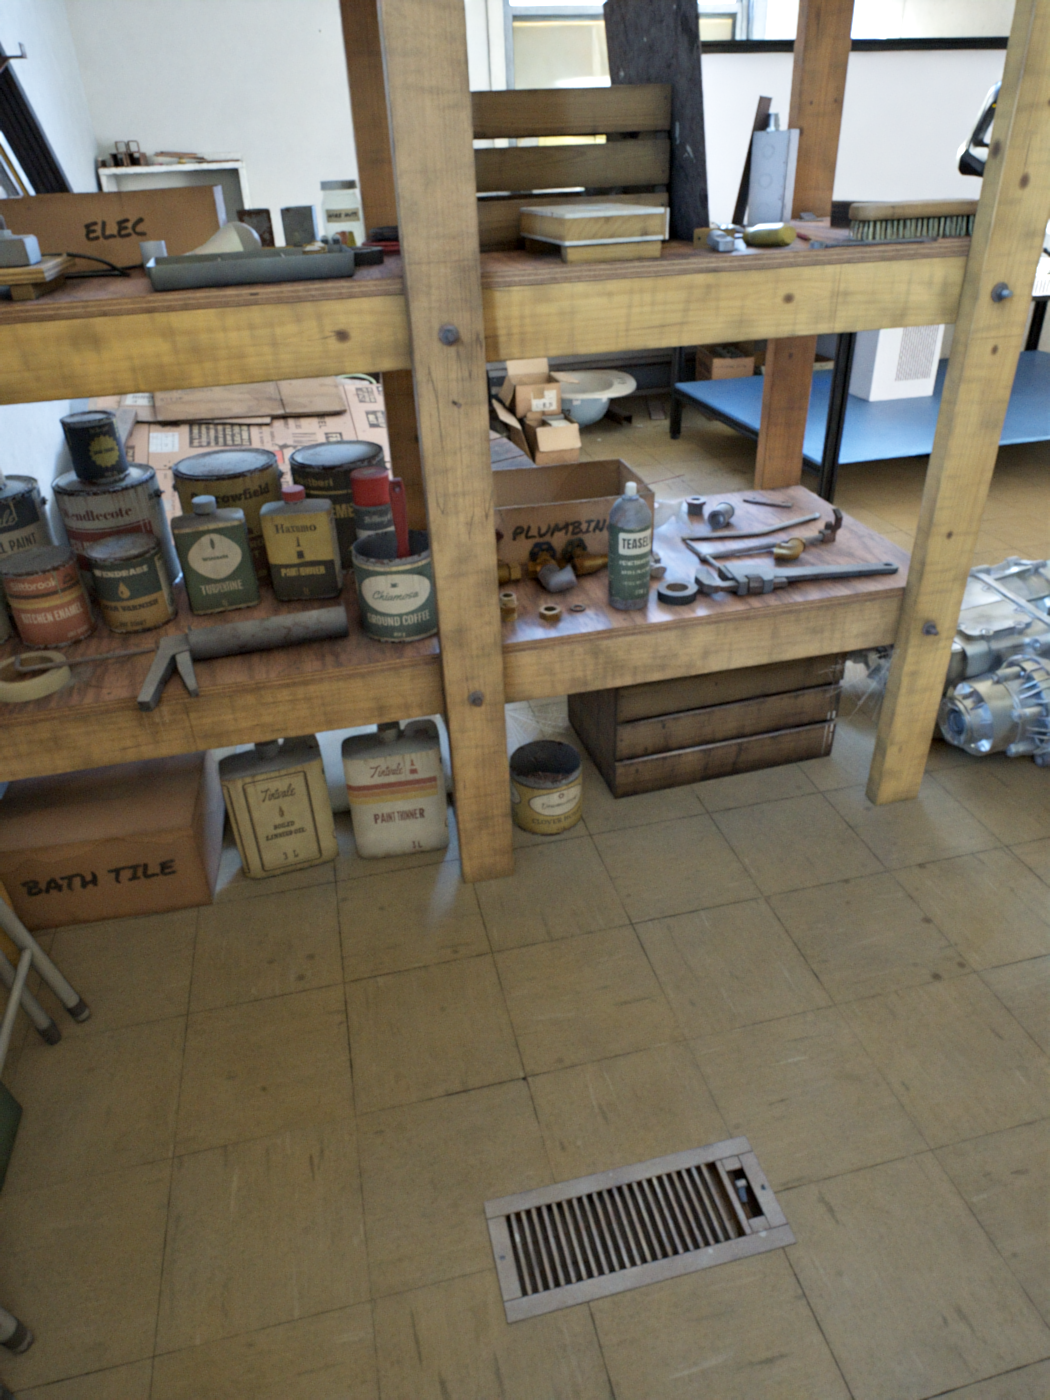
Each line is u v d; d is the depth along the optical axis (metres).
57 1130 1.171
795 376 1.820
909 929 1.414
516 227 1.310
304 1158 1.127
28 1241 1.049
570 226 1.107
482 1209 1.064
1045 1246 1.002
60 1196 1.095
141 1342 0.954
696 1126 1.144
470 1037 1.273
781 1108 1.161
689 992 1.326
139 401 2.566
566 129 1.262
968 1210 1.040
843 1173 1.084
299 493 1.453
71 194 1.392
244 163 3.629
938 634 1.507
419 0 0.927
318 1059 1.251
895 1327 0.939
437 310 1.079
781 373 1.810
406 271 1.051
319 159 3.716
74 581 1.400
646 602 1.459
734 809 1.687
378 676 1.347
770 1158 1.104
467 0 3.564
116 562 1.384
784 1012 1.289
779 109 3.324
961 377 1.283
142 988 1.371
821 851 1.578
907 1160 1.094
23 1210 1.081
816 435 2.971
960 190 3.634
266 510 1.458
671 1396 0.895
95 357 1.054
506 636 1.388
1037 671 1.663
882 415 3.156
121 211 1.261
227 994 1.355
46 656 1.338
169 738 1.318
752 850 1.587
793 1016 1.282
